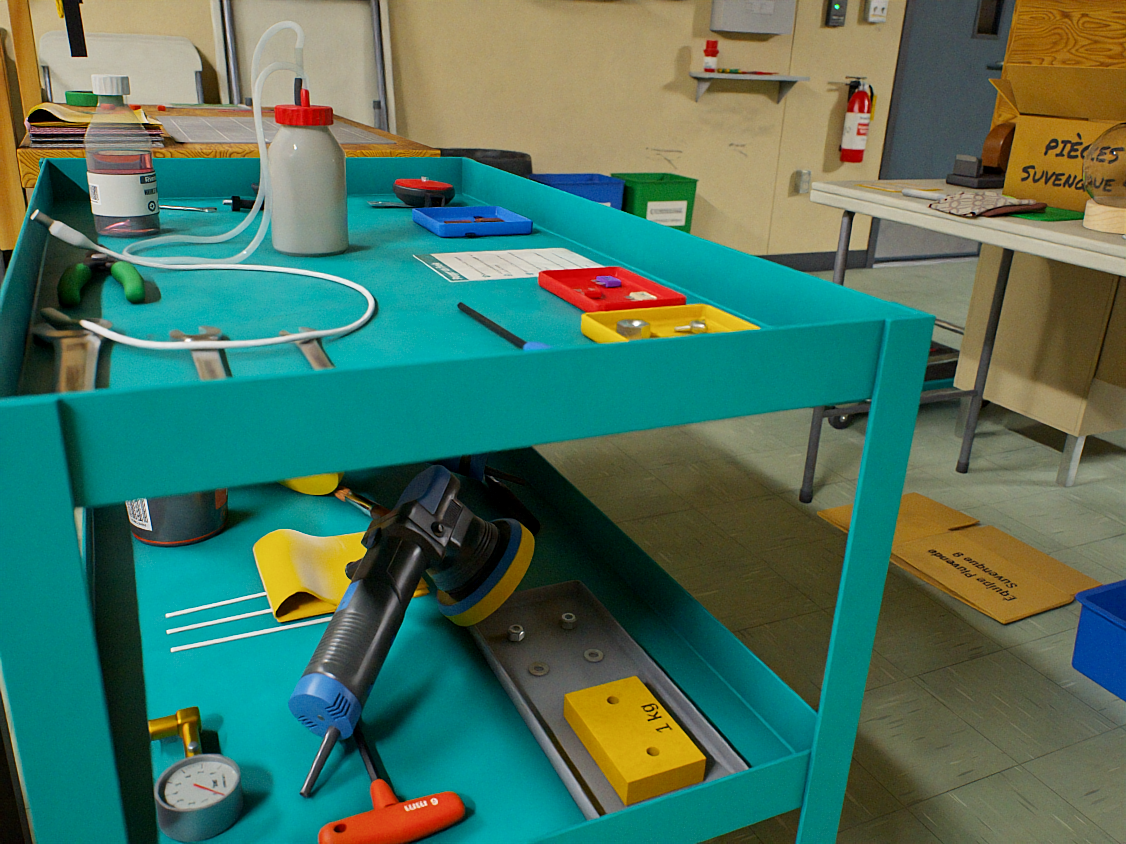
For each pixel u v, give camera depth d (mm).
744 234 4513
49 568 376
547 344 607
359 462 422
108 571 892
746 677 747
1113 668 1595
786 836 1280
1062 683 1630
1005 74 2354
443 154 3715
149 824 609
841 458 2519
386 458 427
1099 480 2459
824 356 518
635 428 481
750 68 4218
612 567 940
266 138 1342
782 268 648
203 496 934
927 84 4783
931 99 4827
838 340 519
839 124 4527
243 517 1004
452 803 617
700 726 710
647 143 4130
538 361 443
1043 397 2403
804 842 662
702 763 656
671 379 480
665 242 781
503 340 611
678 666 793
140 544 942
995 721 1527
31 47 1750
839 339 519
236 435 394
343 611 702
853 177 4672
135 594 858
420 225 987
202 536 949
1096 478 2470
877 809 1334
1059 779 1408
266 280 733
